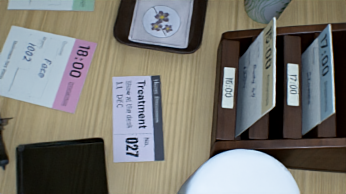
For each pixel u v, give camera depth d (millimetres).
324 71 477
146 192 538
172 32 615
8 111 569
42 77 587
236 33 559
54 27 618
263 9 594
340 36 524
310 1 651
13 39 607
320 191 545
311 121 491
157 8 629
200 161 555
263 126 505
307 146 474
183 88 590
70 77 589
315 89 493
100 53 605
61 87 583
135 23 619
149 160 552
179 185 543
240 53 590
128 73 595
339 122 503
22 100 574
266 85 470
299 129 490
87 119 570
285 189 394
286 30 537
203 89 591
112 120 570
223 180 395
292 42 531
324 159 504
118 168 548
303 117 515
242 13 637
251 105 504
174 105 581
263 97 473
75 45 606
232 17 634
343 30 512
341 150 469
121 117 571
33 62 595
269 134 552
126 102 579
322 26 522
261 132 502
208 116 577
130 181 542
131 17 623
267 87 467
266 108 459
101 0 637
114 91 584
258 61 507
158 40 610
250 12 622
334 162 512
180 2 634
